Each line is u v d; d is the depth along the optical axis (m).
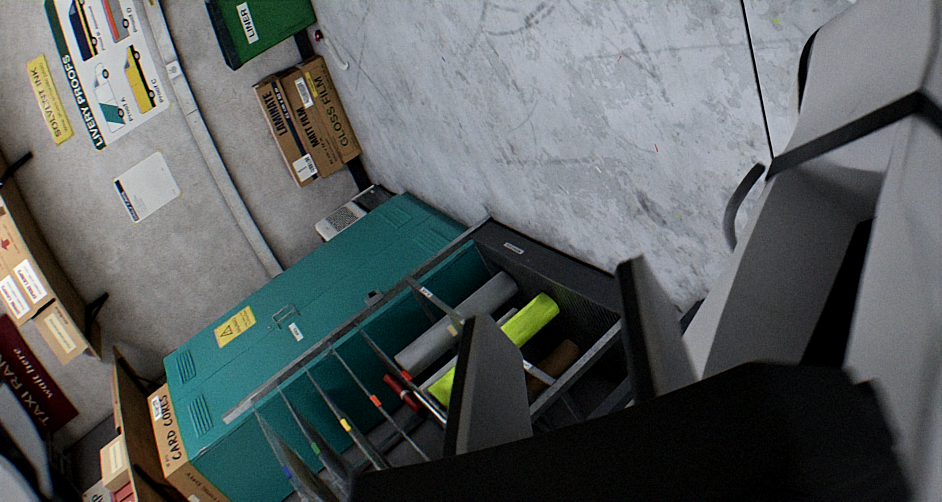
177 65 2.303
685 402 0.089
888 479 0.083
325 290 2.205
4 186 1.097
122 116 2.006
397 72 2.380
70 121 1.675
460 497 0.075
